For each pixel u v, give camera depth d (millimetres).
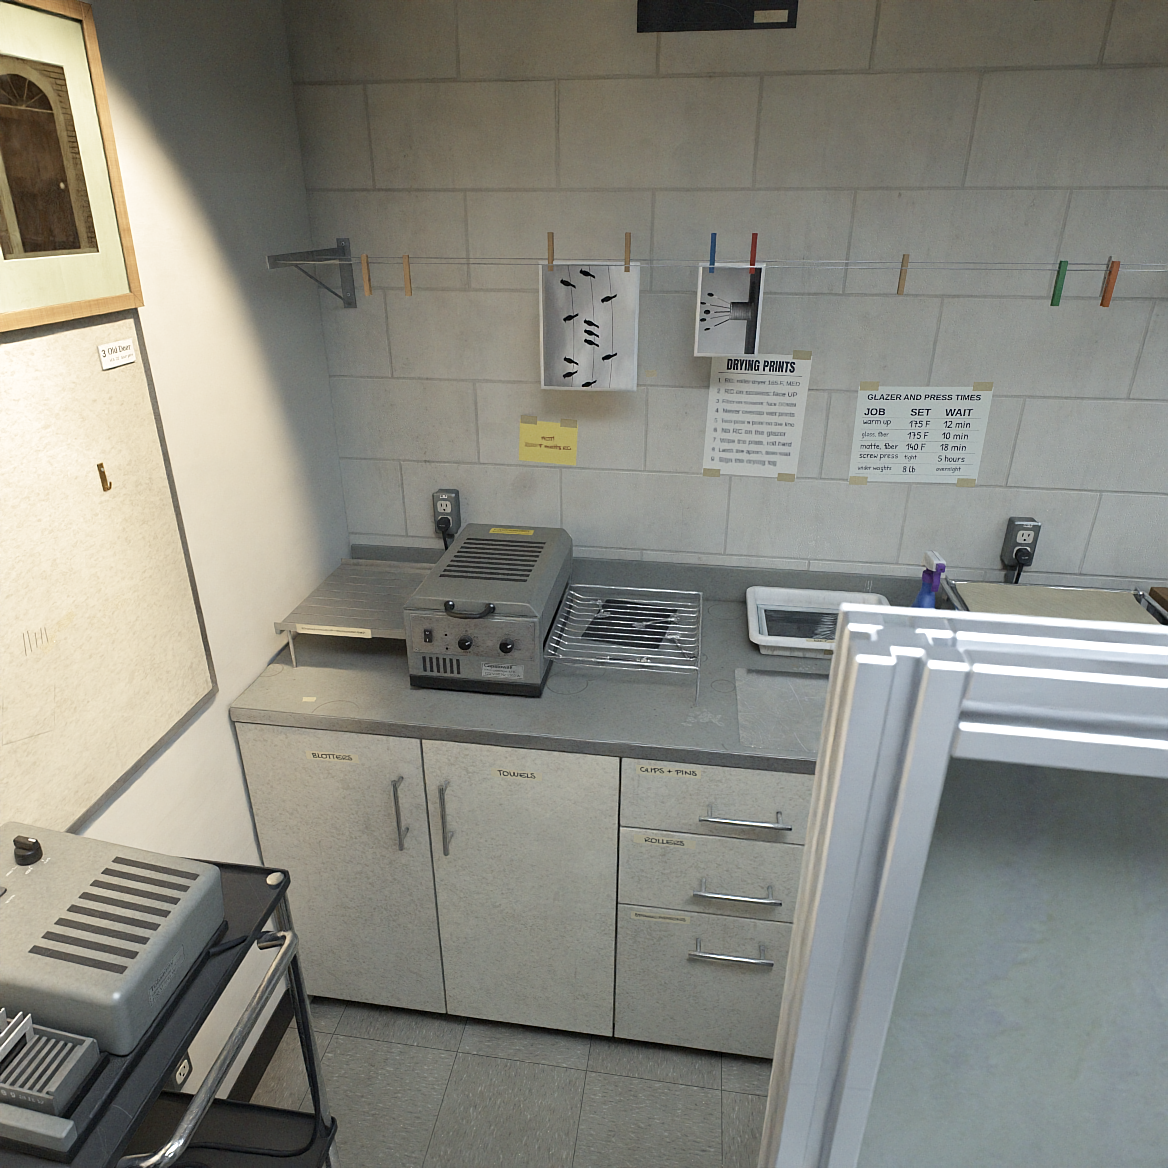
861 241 1703
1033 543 1861
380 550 2148
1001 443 1826
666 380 1879
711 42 1600
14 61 1017
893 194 1660
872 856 346
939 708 303
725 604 2042
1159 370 1718
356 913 1822
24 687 1118
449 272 1852
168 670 1426
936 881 383
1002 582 1944
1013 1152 448
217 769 1621
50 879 892
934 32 1541
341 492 2106
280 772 1685
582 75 1656
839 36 1566
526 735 1549
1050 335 1722
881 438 1858
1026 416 1795
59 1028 808
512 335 1889
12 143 1026
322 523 2010
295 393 1837
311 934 1872
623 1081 1866
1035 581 1942
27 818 1137
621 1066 1898
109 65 1220
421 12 1652
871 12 1543
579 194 1746
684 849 1609
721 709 1620
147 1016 833
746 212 1713
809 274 1743
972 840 370
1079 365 1737
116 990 787
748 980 1728
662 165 1700
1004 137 1592
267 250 1684
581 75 1656
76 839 945
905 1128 454
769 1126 454
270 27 1643
